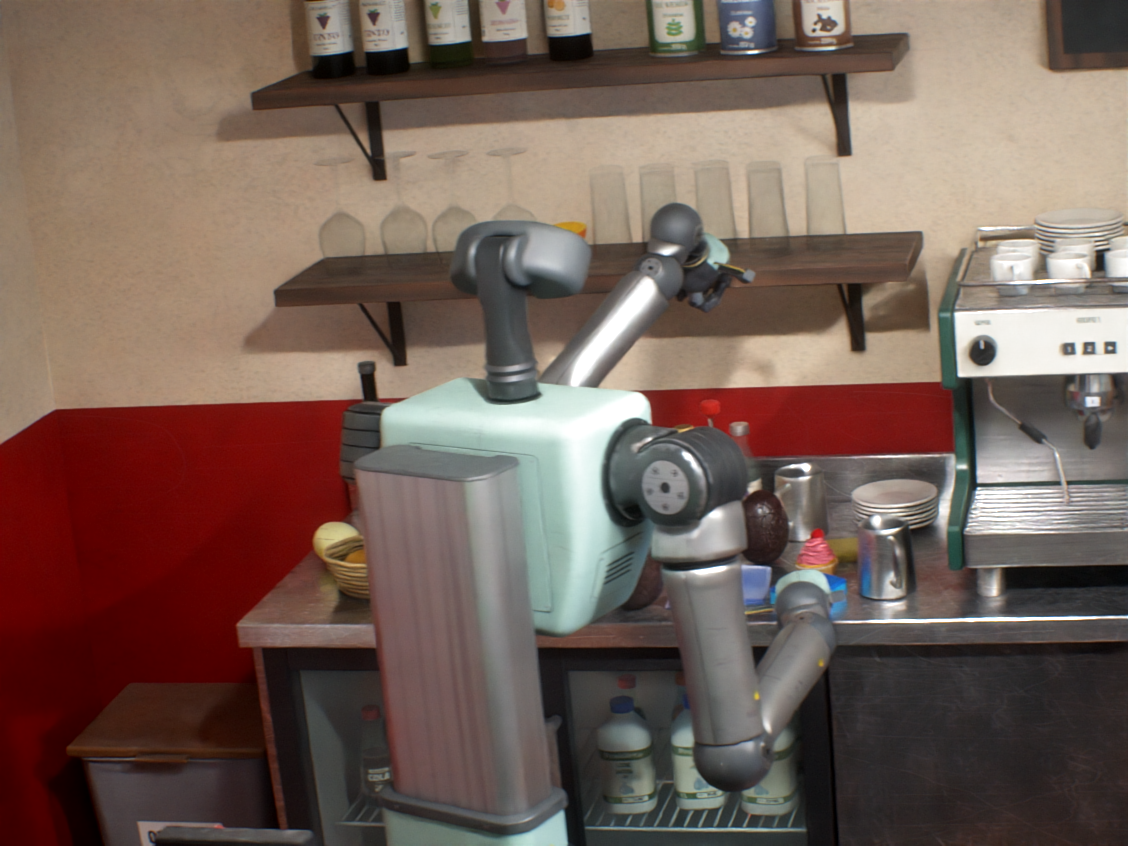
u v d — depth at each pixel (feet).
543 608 9.513
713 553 9.258
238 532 14.395
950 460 13.199
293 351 13.984
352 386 13.962
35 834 13.979
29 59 13.850
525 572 9.317
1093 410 11.530
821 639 10.245
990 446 12.113
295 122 13.589
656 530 9.362
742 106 12.988
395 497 9.285
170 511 14.461
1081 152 12.637
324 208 13.694
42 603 14.209
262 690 12.586
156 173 13.868
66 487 14.580
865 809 11.921
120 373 14.280
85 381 14.350
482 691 9.301
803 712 11.850
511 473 9.189
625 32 13.018
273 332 13.980
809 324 13.245
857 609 11.699
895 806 11.881
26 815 13.878
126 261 14.068
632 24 12.997
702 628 9.367
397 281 12.861
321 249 13.768
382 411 10.114
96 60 13.757
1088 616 11.287
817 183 13.014
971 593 11.758
